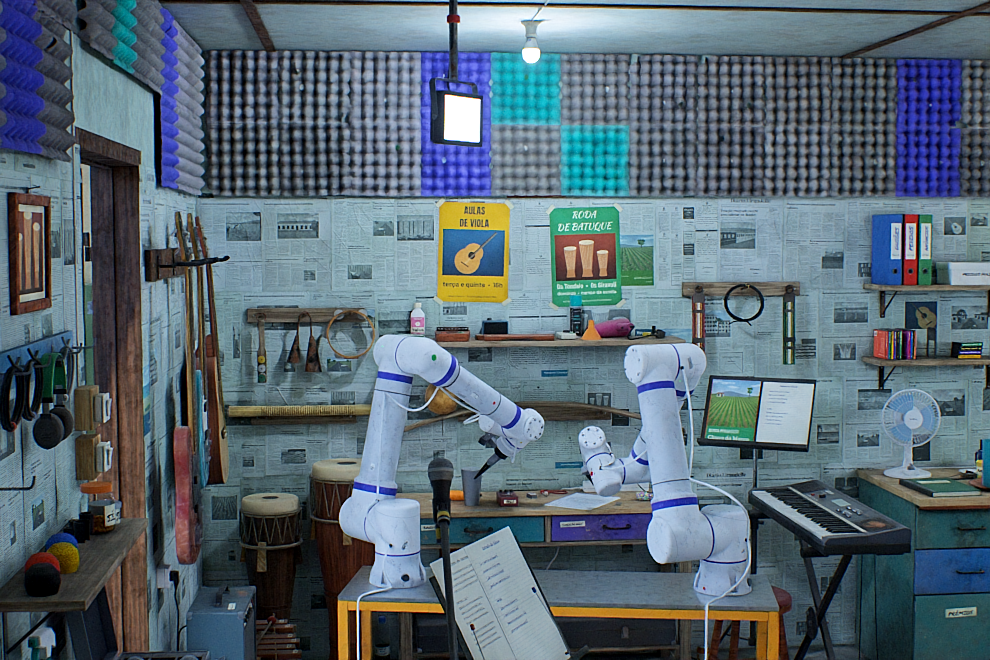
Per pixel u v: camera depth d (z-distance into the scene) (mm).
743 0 4446
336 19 4833
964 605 5399
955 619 5399
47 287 2923
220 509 5754
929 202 5951
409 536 4752
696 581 4698
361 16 4769
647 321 5870
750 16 4773
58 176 3082
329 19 4832
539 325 5827
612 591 4684
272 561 5510
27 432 2778
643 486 5826
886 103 5877
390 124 5674
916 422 5734
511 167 5752
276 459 5761
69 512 3167
